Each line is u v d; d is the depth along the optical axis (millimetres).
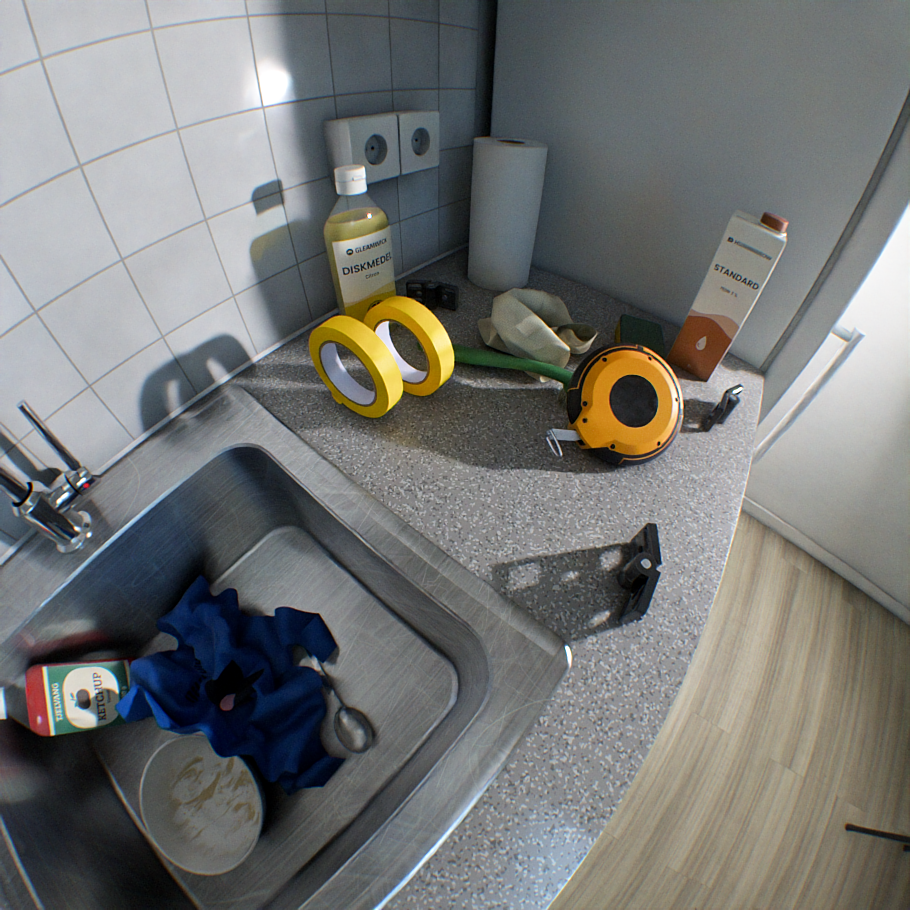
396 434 403
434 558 313
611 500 354
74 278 249
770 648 1004
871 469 877
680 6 257
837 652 952
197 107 248
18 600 252
